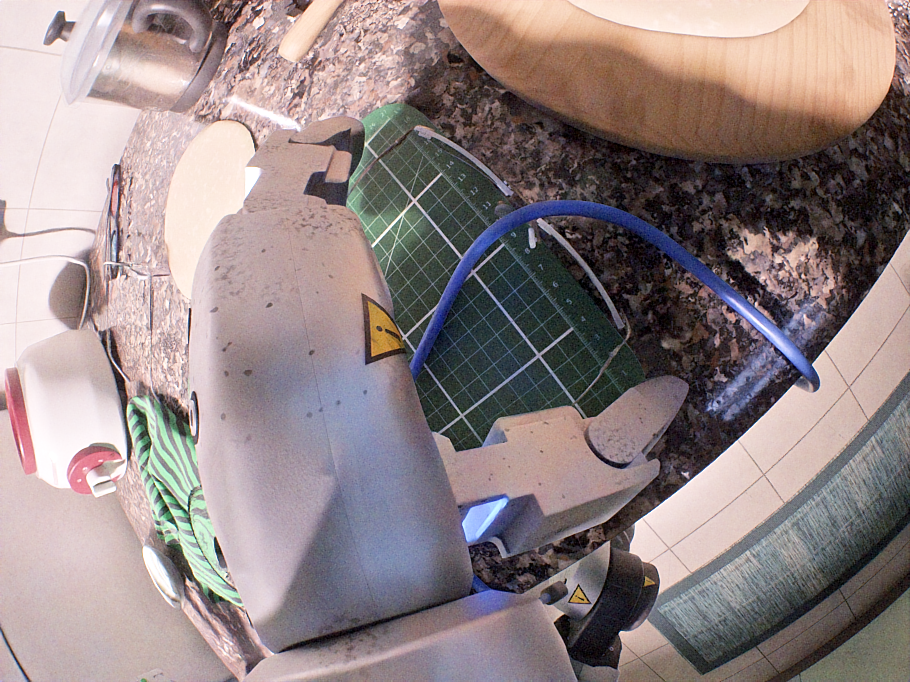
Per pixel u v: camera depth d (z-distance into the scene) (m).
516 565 0.213
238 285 0.060
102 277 0.413
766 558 0.858
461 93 0.200
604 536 0.192
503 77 0.157
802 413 0.814
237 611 0.353
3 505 0.315
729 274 0.159
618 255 0.179
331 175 0.102
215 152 0.280
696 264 0.148
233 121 0.271
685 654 0.960
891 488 0.673
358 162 0.149
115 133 0.352
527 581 0.212
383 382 0.061
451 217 0.205
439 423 0.219
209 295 0.059
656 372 0.177
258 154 0.099
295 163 0.098
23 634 0.217
